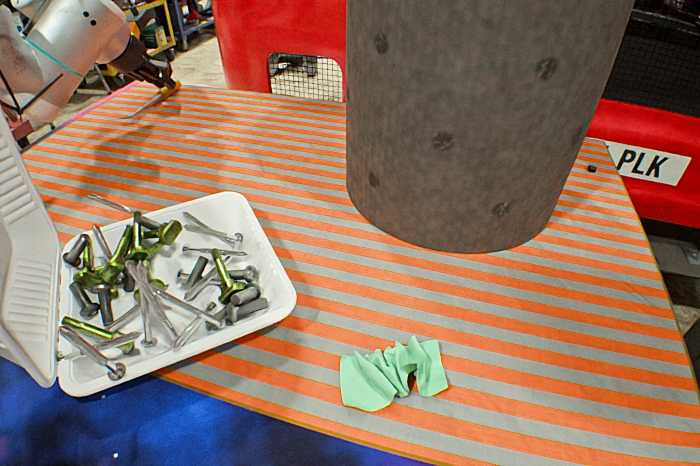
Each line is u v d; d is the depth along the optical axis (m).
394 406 0.335
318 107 0.801
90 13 0.488
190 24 3.662
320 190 0.579
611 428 0.314
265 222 0.522
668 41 0.854
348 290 0.434
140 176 0.606
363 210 0.524
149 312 0.365
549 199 0.455
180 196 0.565
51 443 0.298
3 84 0.454
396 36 0.348
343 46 0.999
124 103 0.830
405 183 0.438
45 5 0.498
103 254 0.445
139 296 0.371
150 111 0.793
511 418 0.326
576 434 0.312
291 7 0.974
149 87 0.899
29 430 0.304
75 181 0.597
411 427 0.321
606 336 0.387
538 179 0.413
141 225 0.435
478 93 0.342
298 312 0.411
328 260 0.469
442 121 0.371
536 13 0.291
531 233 0.486
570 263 0.467
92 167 0.628
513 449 0.305
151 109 0.800
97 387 0.299
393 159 0.429
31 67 0.468
